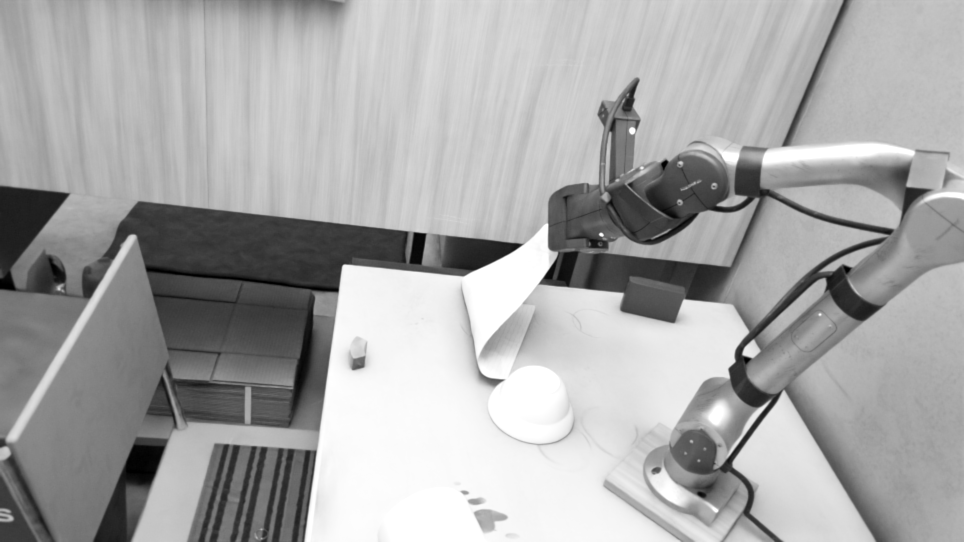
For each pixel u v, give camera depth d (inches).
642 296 49.61
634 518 35.82
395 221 50.77
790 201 31.15
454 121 47.18
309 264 99.37
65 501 33.47
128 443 40.63
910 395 36.97
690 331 49.96
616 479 36.88
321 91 45.46
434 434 38.09
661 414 42.45
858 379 40.82
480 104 46.70
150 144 46.45
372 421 38.08
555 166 49.45
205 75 44.40
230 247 99.52
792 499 38.71
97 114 45.17
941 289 35.72
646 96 47.27
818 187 46.24
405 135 47.43
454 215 50.87
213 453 48.93
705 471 33.87
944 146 36.49
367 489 34.48
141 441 62.24
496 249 102.71
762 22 45.27
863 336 40.78
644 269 72.82
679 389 44.62
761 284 51.55
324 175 48.51
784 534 36.65
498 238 52.14
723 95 47.64
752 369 32.62
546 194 50.54
